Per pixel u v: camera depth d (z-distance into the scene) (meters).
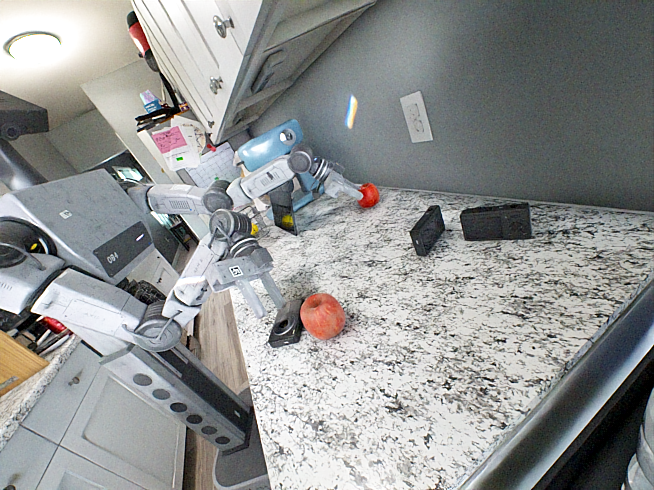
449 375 0.315
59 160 3.445
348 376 0.375
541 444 0.316
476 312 0.368
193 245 5.912
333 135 1.032
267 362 0.472
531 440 0.296
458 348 0.337
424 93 0.576
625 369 0.387
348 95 0.806
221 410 1.027
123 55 2.766
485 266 0.429
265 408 0.393
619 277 0.318
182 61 1.093
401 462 0.266
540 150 0.447
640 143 0.340
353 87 0.764
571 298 0.324
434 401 0.299
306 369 0.420
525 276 0.379
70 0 1.792
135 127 3.172
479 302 0.379
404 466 0.262
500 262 0.421
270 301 0.641
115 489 0.933
